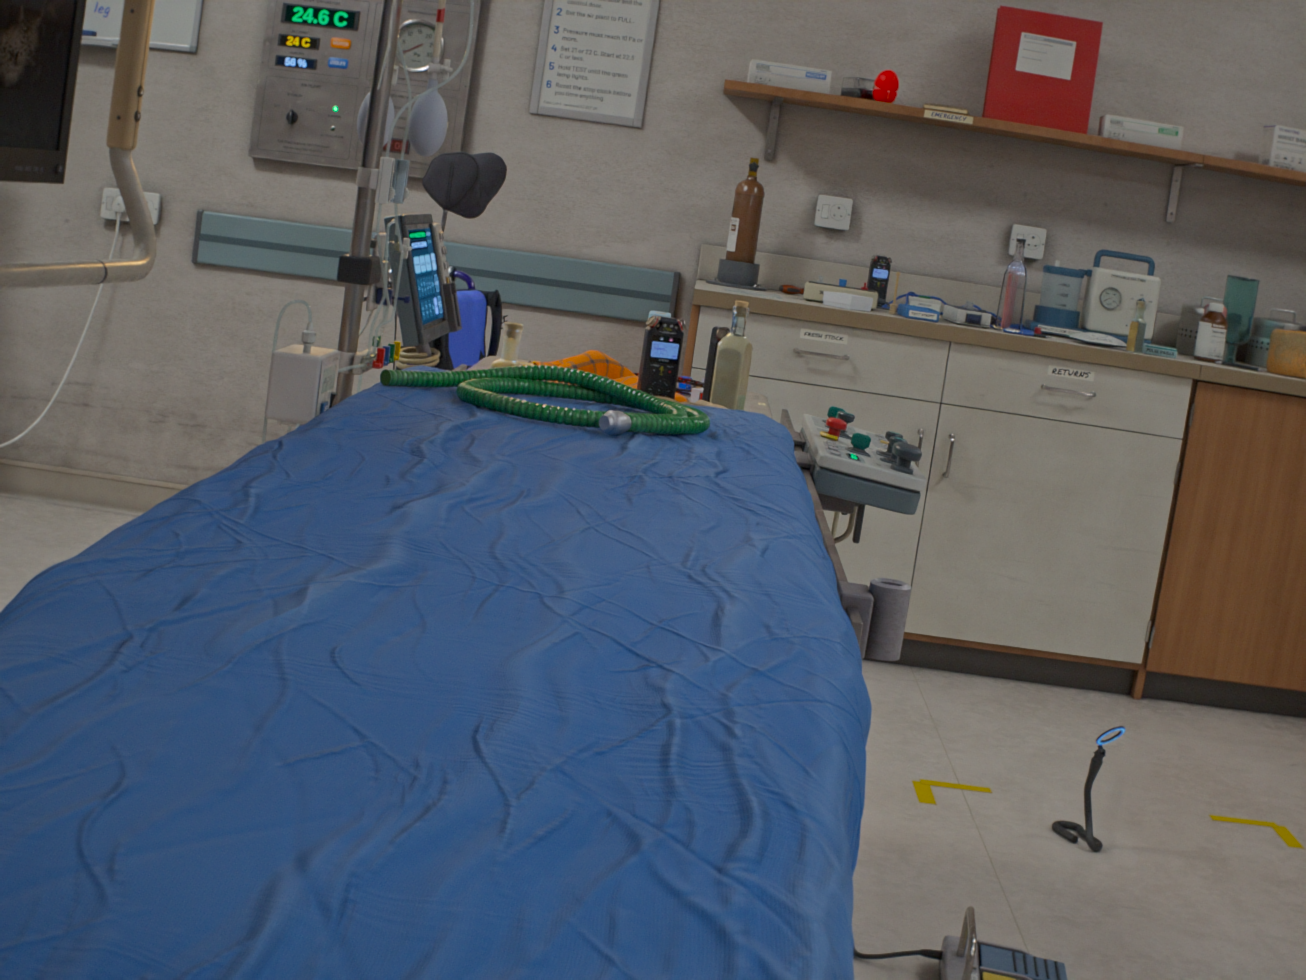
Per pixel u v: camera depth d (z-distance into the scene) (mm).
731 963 588
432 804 704
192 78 5321
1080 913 3268
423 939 577
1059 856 3573
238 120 5338
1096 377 4818
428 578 1092
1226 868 3619
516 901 622
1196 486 4856
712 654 998
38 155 2400
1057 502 4871
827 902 676
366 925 583
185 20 5285
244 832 646
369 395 1864
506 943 585
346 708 812
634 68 5288
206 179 5366
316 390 2163
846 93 5196
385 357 2398
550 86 5300
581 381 2061
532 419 1849
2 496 5503
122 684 795
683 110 5310
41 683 775
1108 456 4849
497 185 4481
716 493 1557
